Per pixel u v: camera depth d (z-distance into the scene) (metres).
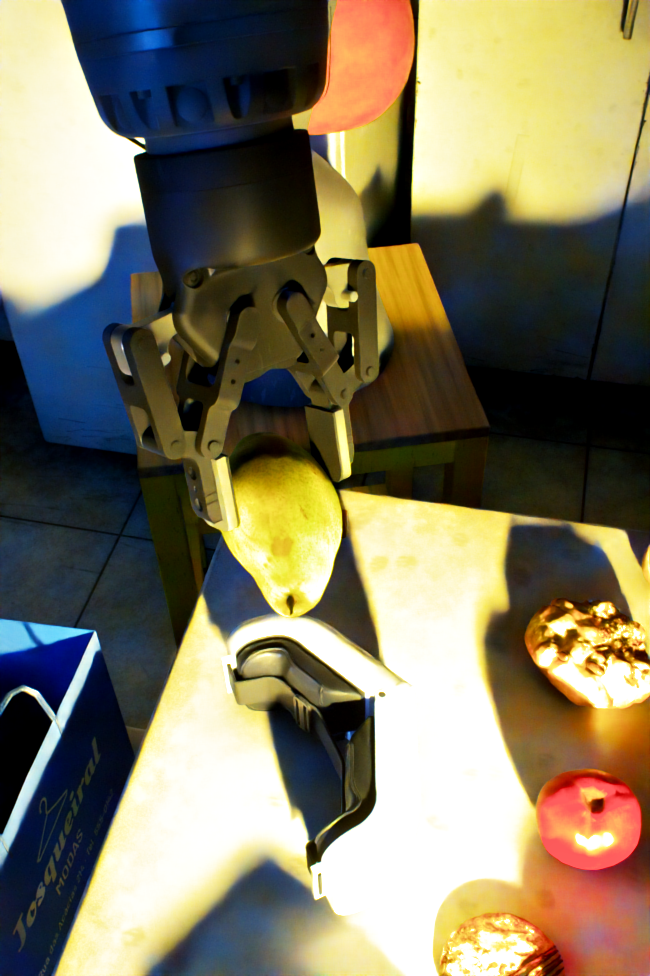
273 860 0.672
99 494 1.910
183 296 0.432
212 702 0.756
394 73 0.943
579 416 2.016
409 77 1.961
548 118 1.589
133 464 1.963
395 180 1.943
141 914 0.650
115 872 0.669
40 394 1.856
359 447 1.125
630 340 1.845
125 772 0.969
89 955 0.634
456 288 1.850
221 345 0.448
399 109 1.865
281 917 0.646
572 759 0.715
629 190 1.643
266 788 0.707
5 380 2.149
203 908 0.651
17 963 0.780
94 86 0.403
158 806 0.701
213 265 0.421
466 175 1.689
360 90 0.940
